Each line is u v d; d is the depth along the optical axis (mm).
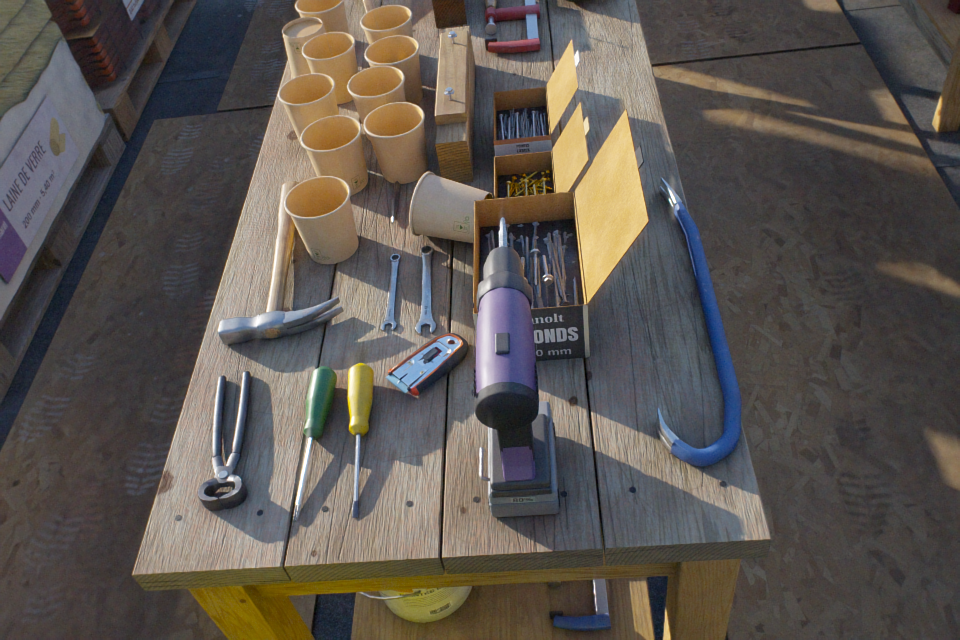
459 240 1269
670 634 1221
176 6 3899
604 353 1112
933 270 2265
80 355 2440
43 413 2304
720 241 2438
